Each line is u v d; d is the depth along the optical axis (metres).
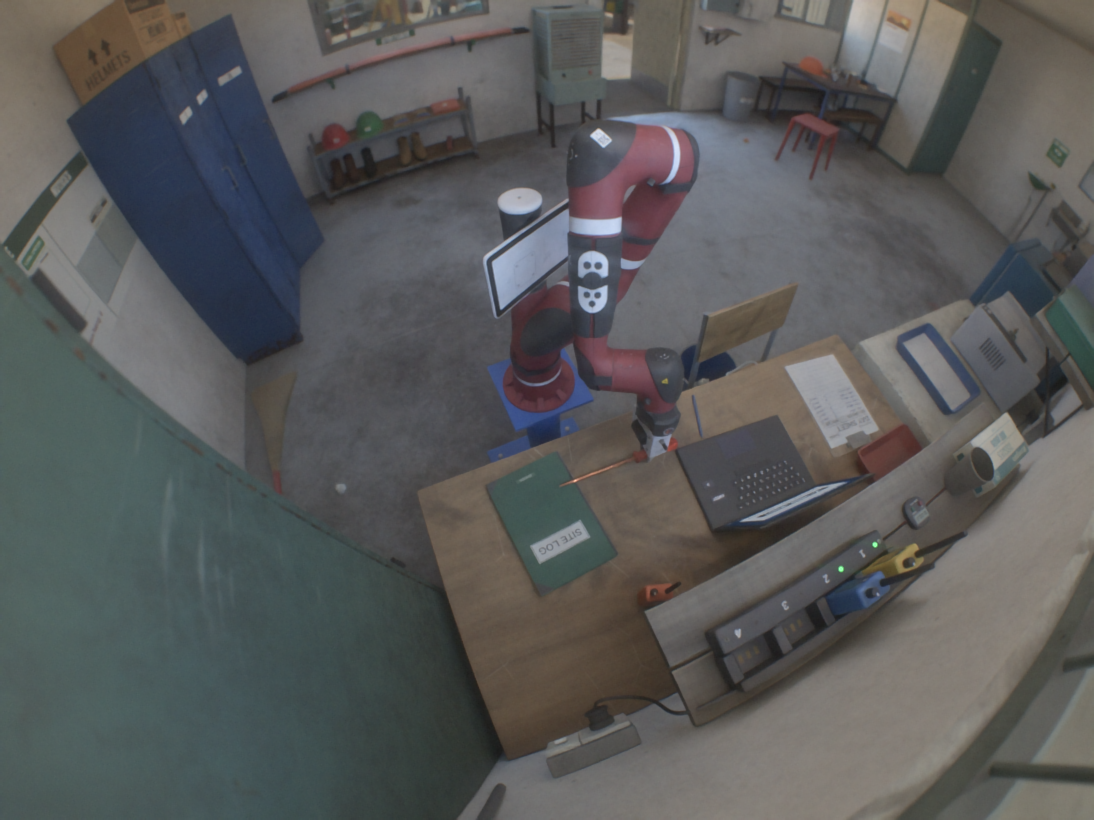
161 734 0.146
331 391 2.139
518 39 2.655
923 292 2.478
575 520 1.017
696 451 1.094
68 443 0.155
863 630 0.548
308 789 0.247
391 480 1.900
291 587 0.386
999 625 0.253
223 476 0.334
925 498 0.670
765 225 2.739
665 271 2.487
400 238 2.717
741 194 2.926
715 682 0.557
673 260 2.535
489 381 2.136
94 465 0.176
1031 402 1.134
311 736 0.295
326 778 0.278
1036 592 0.239
